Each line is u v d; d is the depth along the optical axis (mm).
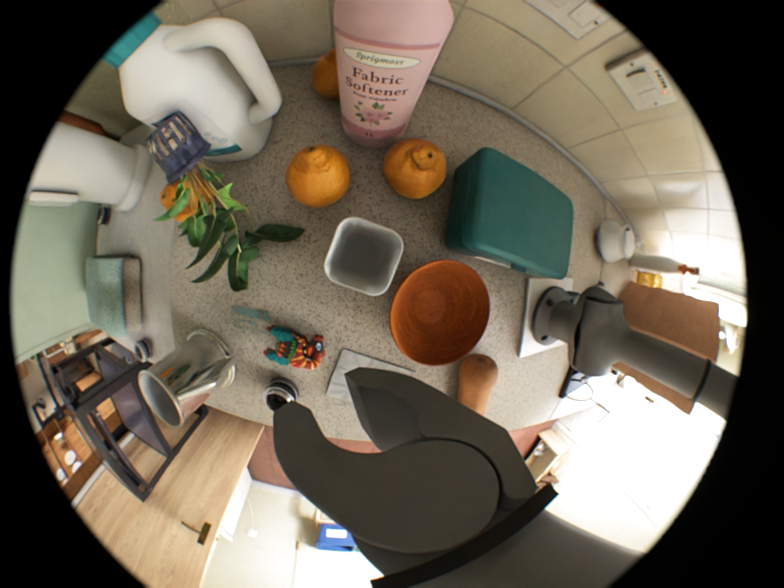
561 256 191
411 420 89
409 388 97
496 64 122
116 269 164
